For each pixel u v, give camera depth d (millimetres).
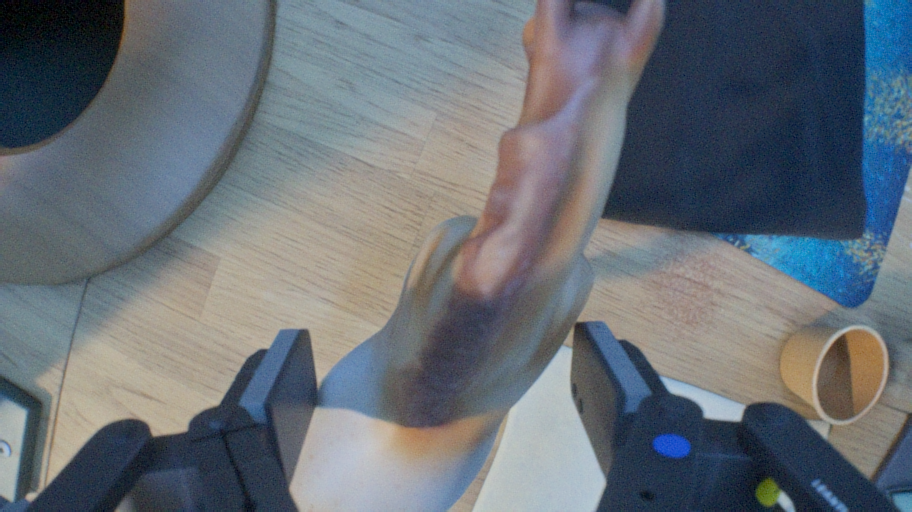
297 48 370
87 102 542
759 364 391
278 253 377
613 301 385
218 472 73
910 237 390
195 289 377
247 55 341
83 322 376
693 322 388
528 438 388
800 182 368
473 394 111
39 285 373
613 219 370
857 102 370
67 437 380
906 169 385
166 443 94
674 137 359
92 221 336
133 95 326
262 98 371
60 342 376
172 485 87
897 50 379
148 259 375
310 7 368
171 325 378
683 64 359
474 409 115
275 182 375
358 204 377
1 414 358
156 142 333
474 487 390
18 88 537
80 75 540
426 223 379
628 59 76
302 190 375
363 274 380
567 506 392
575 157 76
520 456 388
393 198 377
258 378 110
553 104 75
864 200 368
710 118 371
